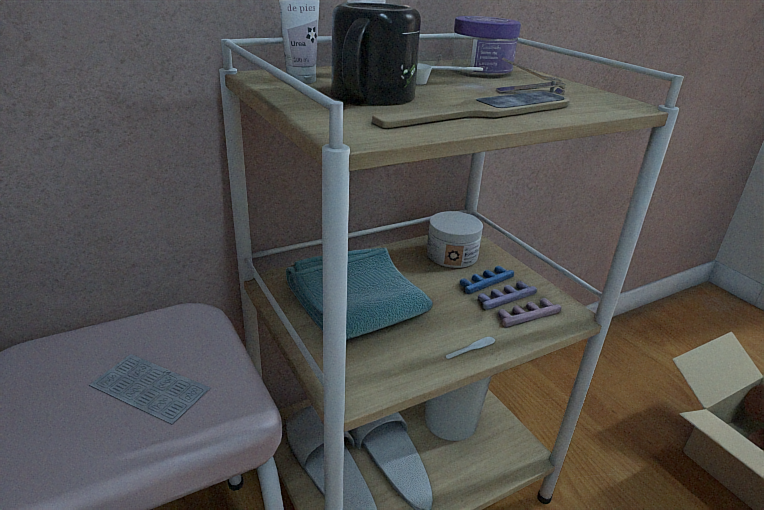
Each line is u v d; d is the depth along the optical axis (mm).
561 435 868
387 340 697
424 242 935
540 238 1158
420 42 797
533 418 1127
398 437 929
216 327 686
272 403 585
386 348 683
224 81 655
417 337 706
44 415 545
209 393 586
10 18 550
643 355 1325
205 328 683
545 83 645
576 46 951
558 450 883
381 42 520
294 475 861
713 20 1103
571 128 532
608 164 1154
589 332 741
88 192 669
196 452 521
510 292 797
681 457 1053
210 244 785
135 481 492
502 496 853
